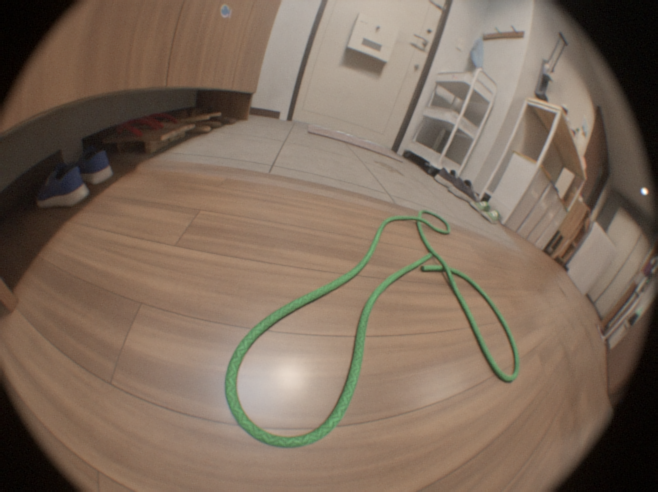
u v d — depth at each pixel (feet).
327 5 2.228
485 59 2.219
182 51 0.673
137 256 0.494
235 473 0.188
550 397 0.320
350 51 3.081
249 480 0.184
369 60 3.217
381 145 4.702
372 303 0.603
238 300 0.515
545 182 2.164
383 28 2.446
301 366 0.423
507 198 2.875
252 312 0.501
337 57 3.193
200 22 0.619
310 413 0.337
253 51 1.767
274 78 3.359
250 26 1.286
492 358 0.499
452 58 2.743
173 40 0.538
